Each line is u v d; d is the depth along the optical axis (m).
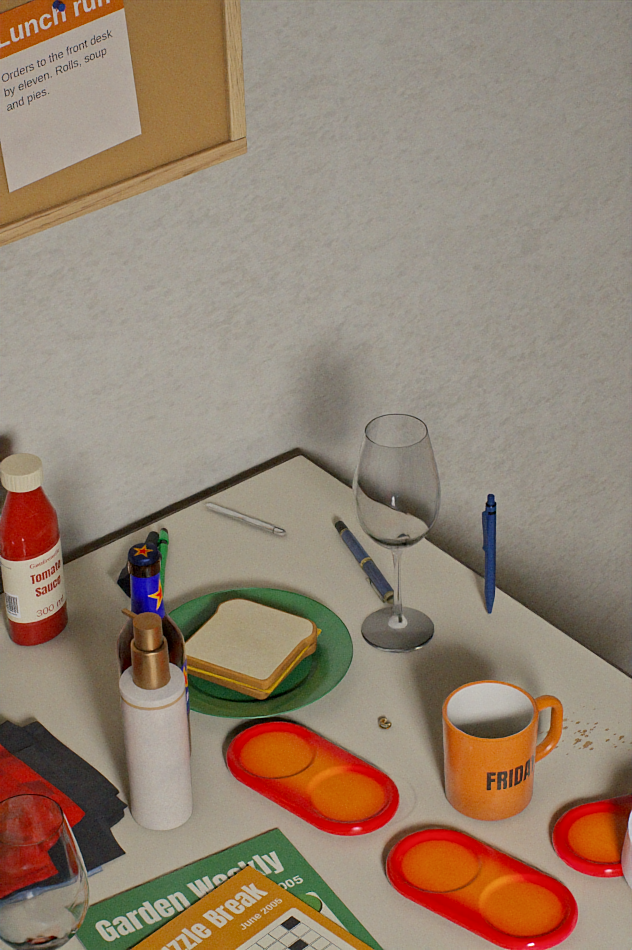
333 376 2.659
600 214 2.825
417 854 2.102
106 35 2.254
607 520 3.089
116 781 2.207
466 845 2.108
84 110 2.275
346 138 2.519
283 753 2.215
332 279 2.594
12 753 2.219
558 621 3.116
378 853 2.120
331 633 2.352
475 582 2.435
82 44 2.241
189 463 2.577
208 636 2.321
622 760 2.211
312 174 2.511
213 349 2.528
